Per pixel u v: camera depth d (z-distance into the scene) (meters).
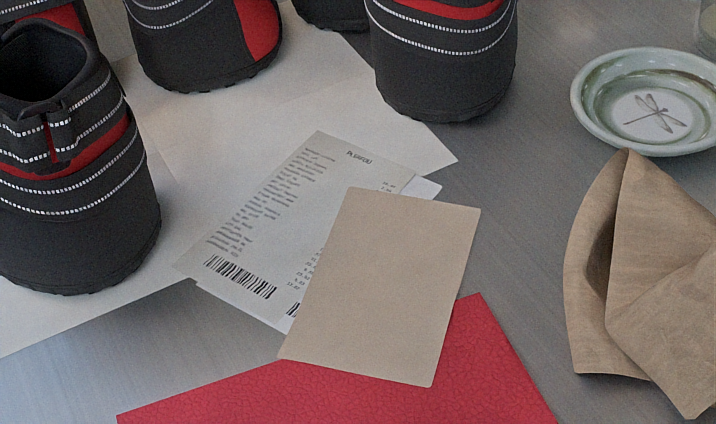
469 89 0.550
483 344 0.454
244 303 0.485
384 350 0.454
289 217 0.525
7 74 0.451
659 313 0.415
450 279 0.487
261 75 0.620
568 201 0.522
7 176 0.426
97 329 0.481
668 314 0.413
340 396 0.439
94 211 0.456
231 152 0.569
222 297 0.490
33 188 0.430
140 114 0.600
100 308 0.490
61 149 0.422
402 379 0.442
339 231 0.515
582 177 0.534
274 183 0.546
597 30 0.630
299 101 0.598
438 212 0.521
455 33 0.522
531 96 0.587
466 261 0.495
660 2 0.647
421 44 0.531
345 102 0.594
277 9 0.621
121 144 0.465
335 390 0.441
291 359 0.454
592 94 0.564
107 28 0.671
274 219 0.525
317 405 0.436
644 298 0.422
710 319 0.402
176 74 0.594
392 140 0.566
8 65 0.449
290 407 0.437
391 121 0.579
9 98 0.409
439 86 0.548
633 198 0.442
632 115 0.555
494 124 0.571
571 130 0.562
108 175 0.459
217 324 0.478
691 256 0.429
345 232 0.514
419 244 0.506
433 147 0.559
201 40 0.577
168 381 0.456
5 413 0.449
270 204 0.534
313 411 0.434
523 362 0.450
